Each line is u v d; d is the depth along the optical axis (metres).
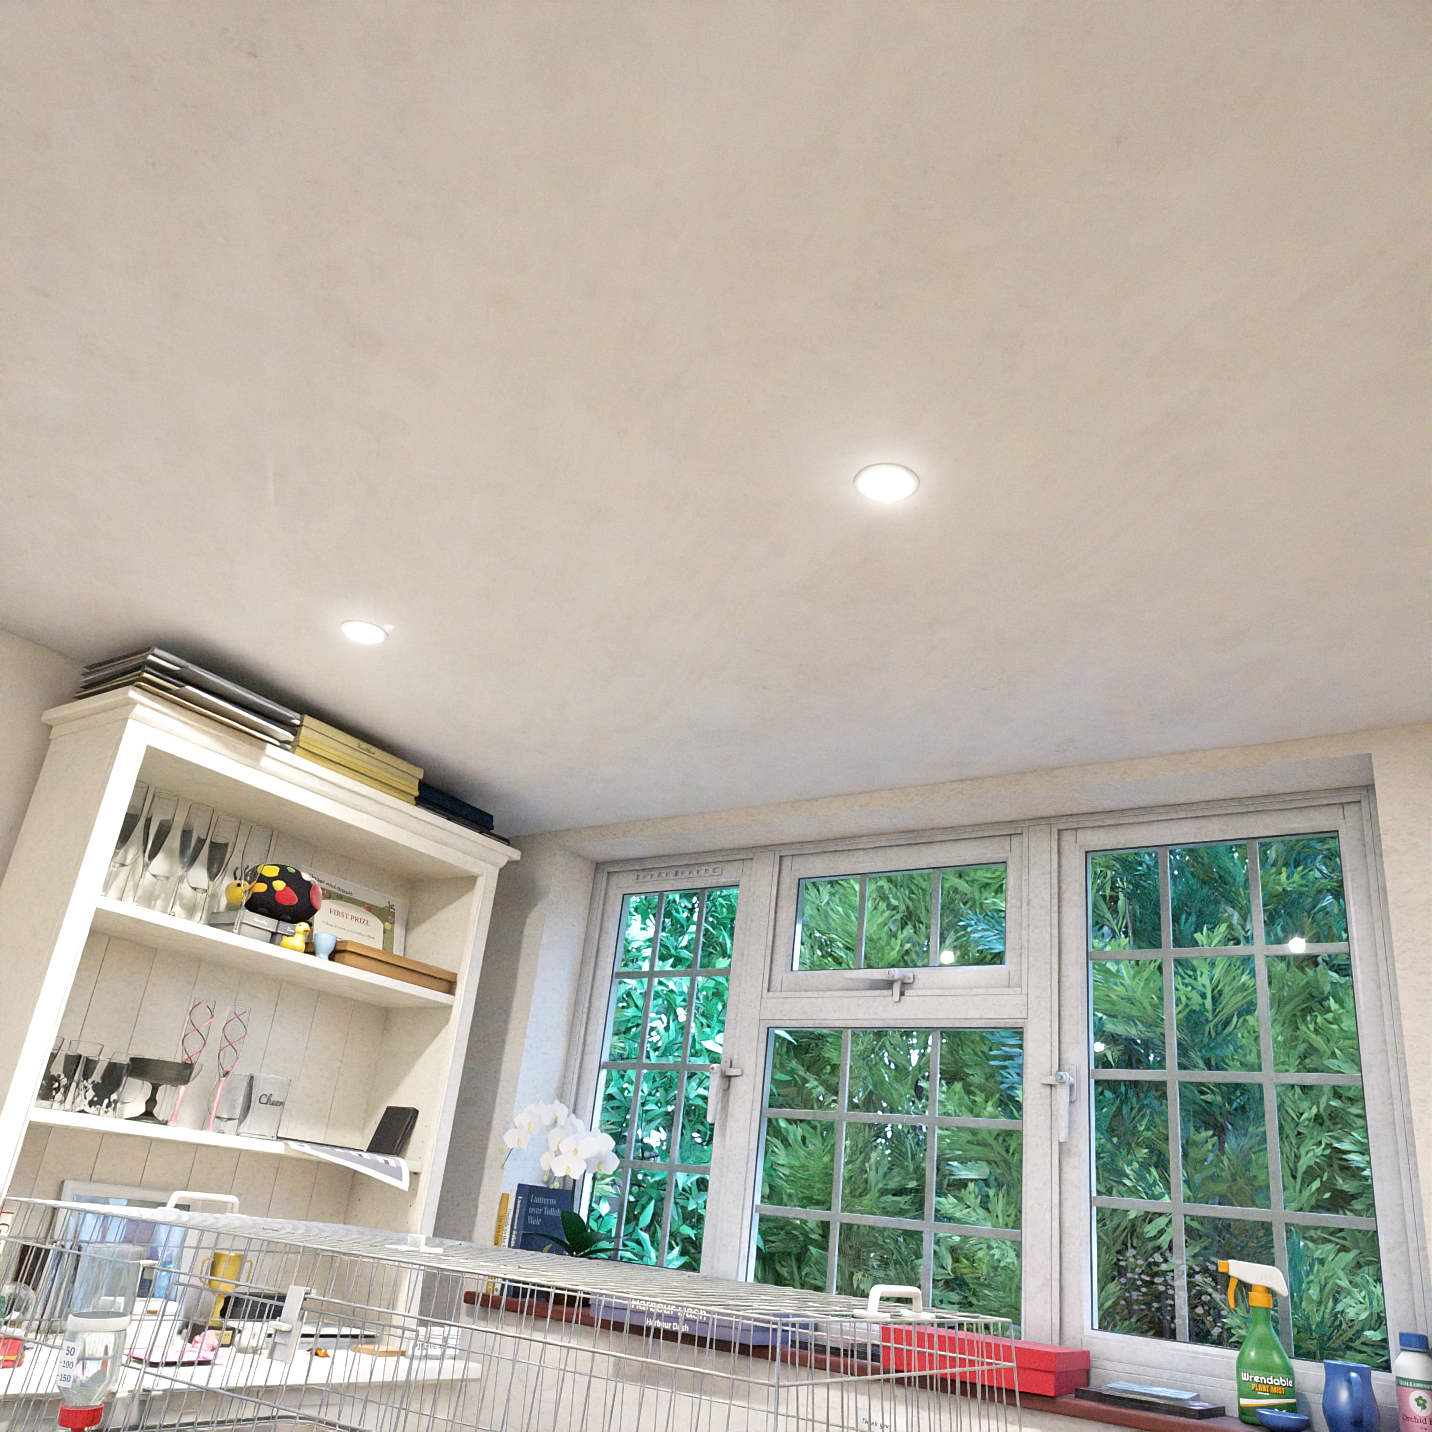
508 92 1.039
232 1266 2.170
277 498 1.703
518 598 1.905
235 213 1.205
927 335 1.259
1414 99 0.955
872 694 2.094
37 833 2.147
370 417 1.500
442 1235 2.765
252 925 2.384
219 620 2.102
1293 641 1.767
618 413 1.438
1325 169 1.022
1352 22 0.902
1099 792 2.297
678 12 0.954
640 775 2.604
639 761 2.525
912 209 1.109
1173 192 1.061
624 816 2.883
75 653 2.312
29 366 1.478
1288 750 2.077
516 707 2.324
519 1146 2.782
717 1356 2.263
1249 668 1.858
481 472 1.586
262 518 1.759
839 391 1.357
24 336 1.425
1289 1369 1.812
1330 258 1.109
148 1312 2.012
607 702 2.253
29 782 2.240
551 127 1.068
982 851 2.522
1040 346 1.256
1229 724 2.051
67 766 2.179
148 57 1.046
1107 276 1.158
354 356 1.393
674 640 1.983
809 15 0.944
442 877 2.844
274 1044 2.541
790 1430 2.130
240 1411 1.947
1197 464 1.409
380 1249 1.311
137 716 2.115
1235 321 1.194
